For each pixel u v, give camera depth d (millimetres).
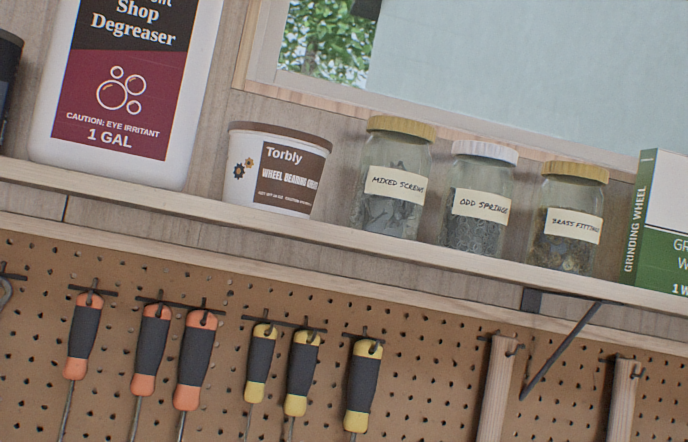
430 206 1091
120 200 767
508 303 1115
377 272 1072
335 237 814
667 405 1143
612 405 1088
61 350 956
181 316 994
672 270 985
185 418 944
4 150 967
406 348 1055
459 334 1072
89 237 960
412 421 1055
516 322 1085
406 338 1055
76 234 956
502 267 855
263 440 1010
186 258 986
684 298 906
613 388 1092
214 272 999
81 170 803
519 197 1121
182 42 817
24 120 973
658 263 980
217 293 1000
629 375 1086
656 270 979
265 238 1038
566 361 1107
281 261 1043
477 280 1105
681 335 1177
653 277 978
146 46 809
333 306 1033
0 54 797
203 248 1020
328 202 1058
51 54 797
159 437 981
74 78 795
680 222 988
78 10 797
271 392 1013
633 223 996
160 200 775
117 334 971
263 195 853
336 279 1028
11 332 966
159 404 981
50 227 950
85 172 807
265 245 1038
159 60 812
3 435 940
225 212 789
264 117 1040
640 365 1090
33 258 951
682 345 1143
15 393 944
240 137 868
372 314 1045
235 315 1004
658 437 1138
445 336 1067
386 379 1048
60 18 798
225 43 1030
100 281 968
